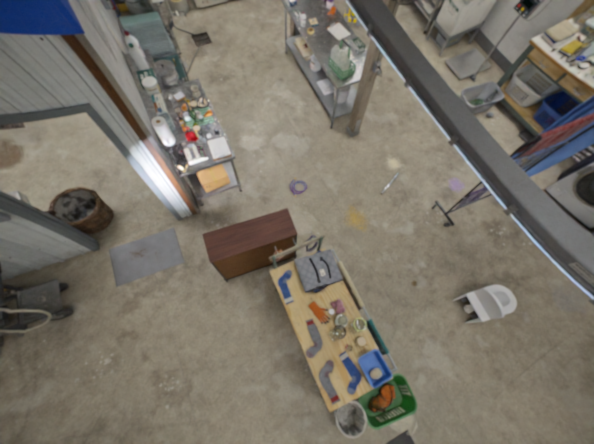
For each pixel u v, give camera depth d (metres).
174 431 3.520
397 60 1.487
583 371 3.892
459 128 1.305
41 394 3.668
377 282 4.192
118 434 3.519
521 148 3.100
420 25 6.120
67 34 2.108
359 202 4.654
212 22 6.028
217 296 4.071
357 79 4.373
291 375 3.740
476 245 4.433
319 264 3.223
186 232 4.403
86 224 4.076
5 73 2.243
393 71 5.681
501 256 4.380
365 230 4.480
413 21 6.159
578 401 3.783
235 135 5.069
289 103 5.352
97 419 3.569
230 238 3.427
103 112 2.624
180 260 4.243
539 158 3.709
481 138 1.286
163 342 3.850
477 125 1.311
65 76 2.321
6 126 5.230
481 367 3.837
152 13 4.643
